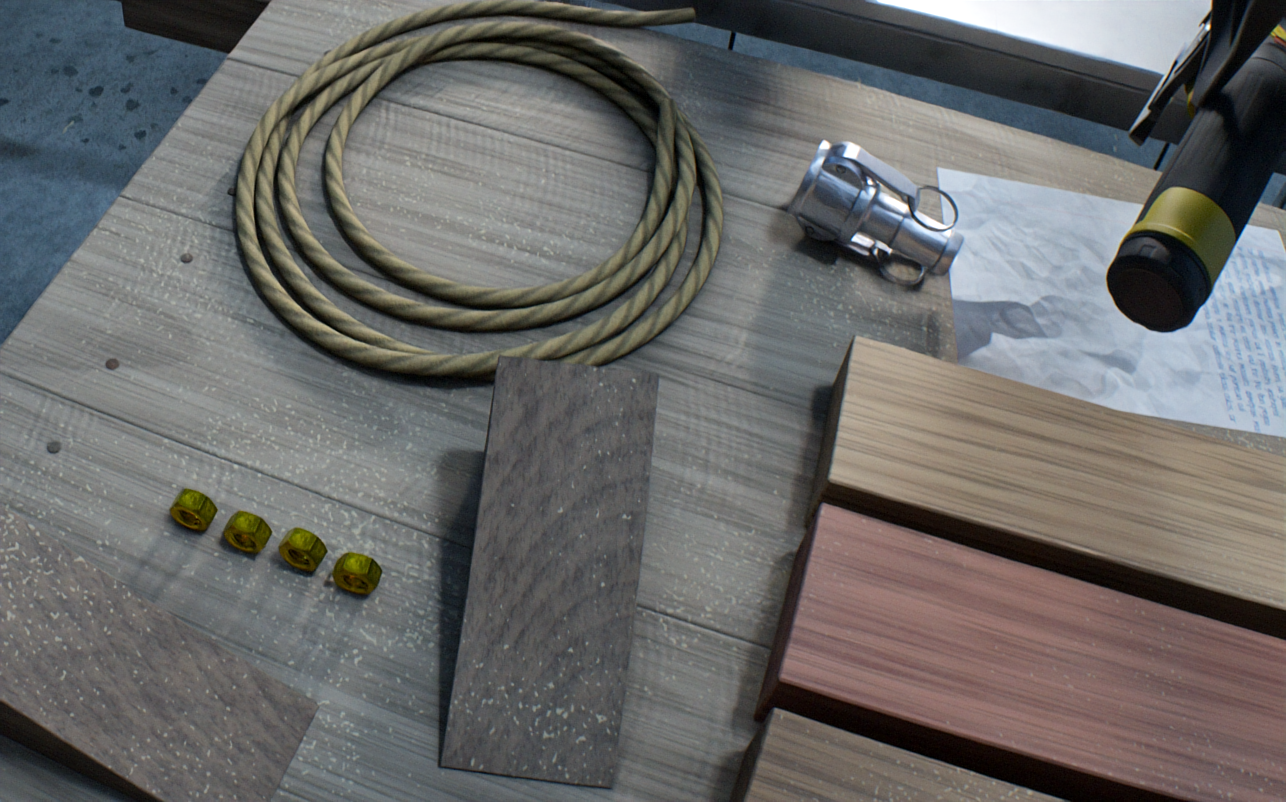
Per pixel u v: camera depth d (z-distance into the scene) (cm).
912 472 53.1
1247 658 43.8
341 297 68.6
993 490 51.8
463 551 57.1
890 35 82.8
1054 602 47.4
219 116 79.9
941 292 65.5
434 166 75.4
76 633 51.0
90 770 49.4
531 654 50.8
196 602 56.2
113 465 61.8
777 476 58.3
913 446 54.0
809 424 60.2
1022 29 78.6
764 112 77.0
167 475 61.2
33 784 50.2
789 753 44.6
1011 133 74.2
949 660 46.4
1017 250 67.1
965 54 81.0
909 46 82.6
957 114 75.8
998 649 46.3
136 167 163.8
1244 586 46.3
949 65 82.0
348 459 61.2
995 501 51.4
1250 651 44.0
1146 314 42.2
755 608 53.4
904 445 54.1
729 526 56.6
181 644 52.0
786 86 78.7
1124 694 43.9
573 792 48.3
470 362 62.6
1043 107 80.5
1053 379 60.4
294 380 64.9
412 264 70.0
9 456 62.5
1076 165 71.7
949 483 52.4
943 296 65.3
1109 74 76.3
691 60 81.1
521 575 52.2
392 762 50.0
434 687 52.3
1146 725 42.7
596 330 63.7
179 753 49.3
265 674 52.3
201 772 49.1
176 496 59.1
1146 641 45.4
